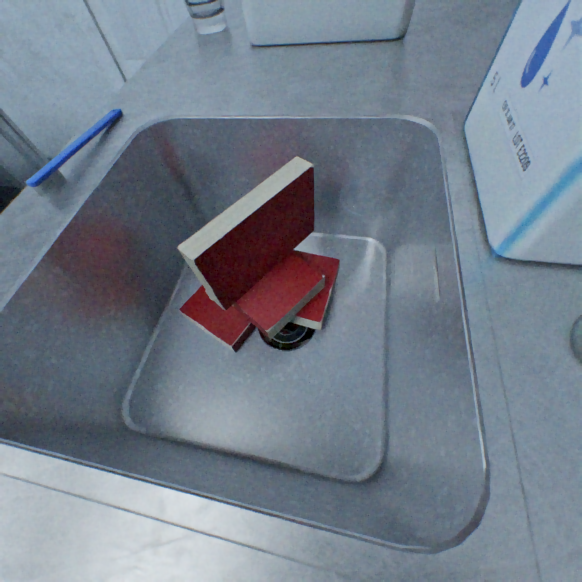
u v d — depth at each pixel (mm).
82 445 214
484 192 229
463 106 315
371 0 385
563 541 130
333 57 411
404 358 304
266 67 416
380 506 212
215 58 452
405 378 291
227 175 434
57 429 258
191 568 139
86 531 151
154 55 485
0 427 213
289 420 352
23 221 290
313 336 406
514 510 137
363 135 344
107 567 142
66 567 144
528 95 185
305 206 349
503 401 161
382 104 334
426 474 210
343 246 484
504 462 147
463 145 281
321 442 336
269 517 145
